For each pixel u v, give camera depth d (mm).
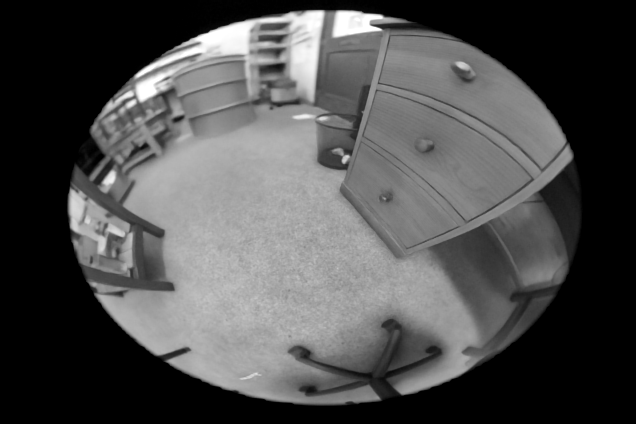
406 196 357
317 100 1390
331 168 758
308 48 749
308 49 765
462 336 247
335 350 280
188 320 269
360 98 673
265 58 1233
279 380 144
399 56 119
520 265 357
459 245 541
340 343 301
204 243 482
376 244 537
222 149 853
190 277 389
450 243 547
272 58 1282
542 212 245
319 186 685
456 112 143
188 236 488
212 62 340
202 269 419
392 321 328
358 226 578
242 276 430
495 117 92
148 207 540
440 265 486
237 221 554
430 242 338
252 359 214
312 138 951
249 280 425
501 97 58
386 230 499
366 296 419
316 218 588
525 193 104
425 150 221
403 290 430
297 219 580
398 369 152
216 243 489
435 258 505
